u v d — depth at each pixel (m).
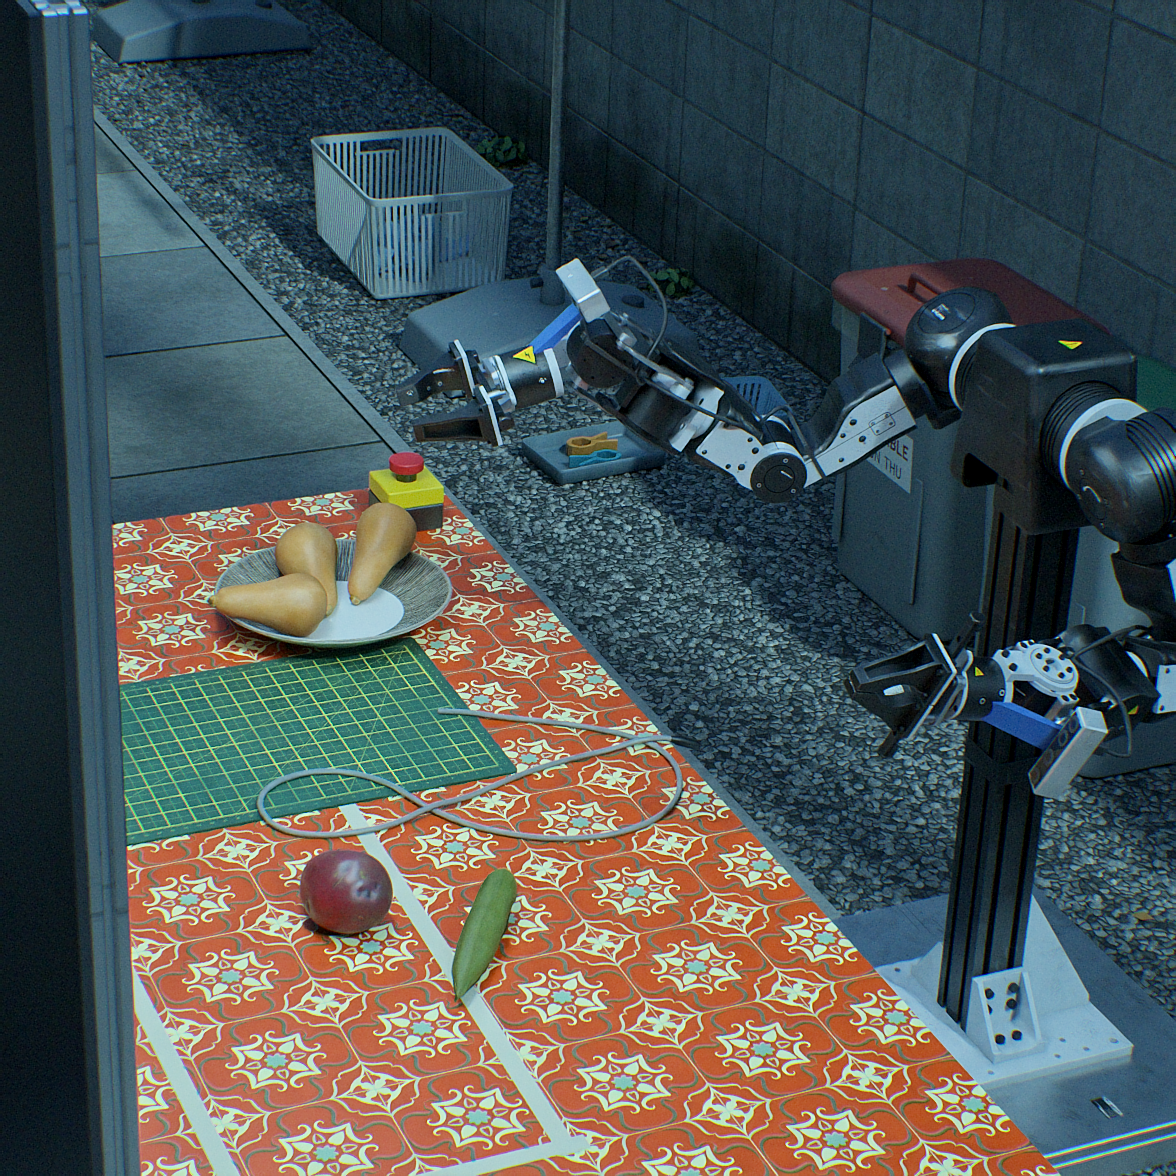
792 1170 2.104
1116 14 4.553
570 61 6.683
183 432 5.328
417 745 2.669
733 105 5.903
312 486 5.121
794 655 4.586
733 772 4.225
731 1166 2.105
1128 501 2.354
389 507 2.941
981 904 2.732
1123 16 4.536
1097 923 3.879
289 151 6.993
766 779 4.210
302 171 6.837
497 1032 2.251
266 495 5.077
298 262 6.242
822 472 2.665
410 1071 2.199
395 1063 2.207
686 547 4.951
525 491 5.135
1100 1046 2.792
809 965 2.356
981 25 4.941
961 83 5.030
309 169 6.865
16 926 1.438
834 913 3.869
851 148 5.449
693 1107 2.170
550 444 5.308
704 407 2.619
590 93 6.601
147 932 2.363
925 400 2.640
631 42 6.338
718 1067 2.219
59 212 1.121
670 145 6.225
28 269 1.151
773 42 5.688
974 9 4.950
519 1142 2.122
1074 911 3.905
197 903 2.407
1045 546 2.563
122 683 2.765
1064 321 2.543
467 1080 2.191
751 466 2.642
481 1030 2.252
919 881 3.954
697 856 2.509
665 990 2.314
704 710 4.399
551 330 2.572
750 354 5.827
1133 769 4.258
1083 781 4.241
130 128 7.119
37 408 1.178
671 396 2.589
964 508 4.514
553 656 2.854
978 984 2.765
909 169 5.251
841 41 5.421
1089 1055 2.778
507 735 2.699
